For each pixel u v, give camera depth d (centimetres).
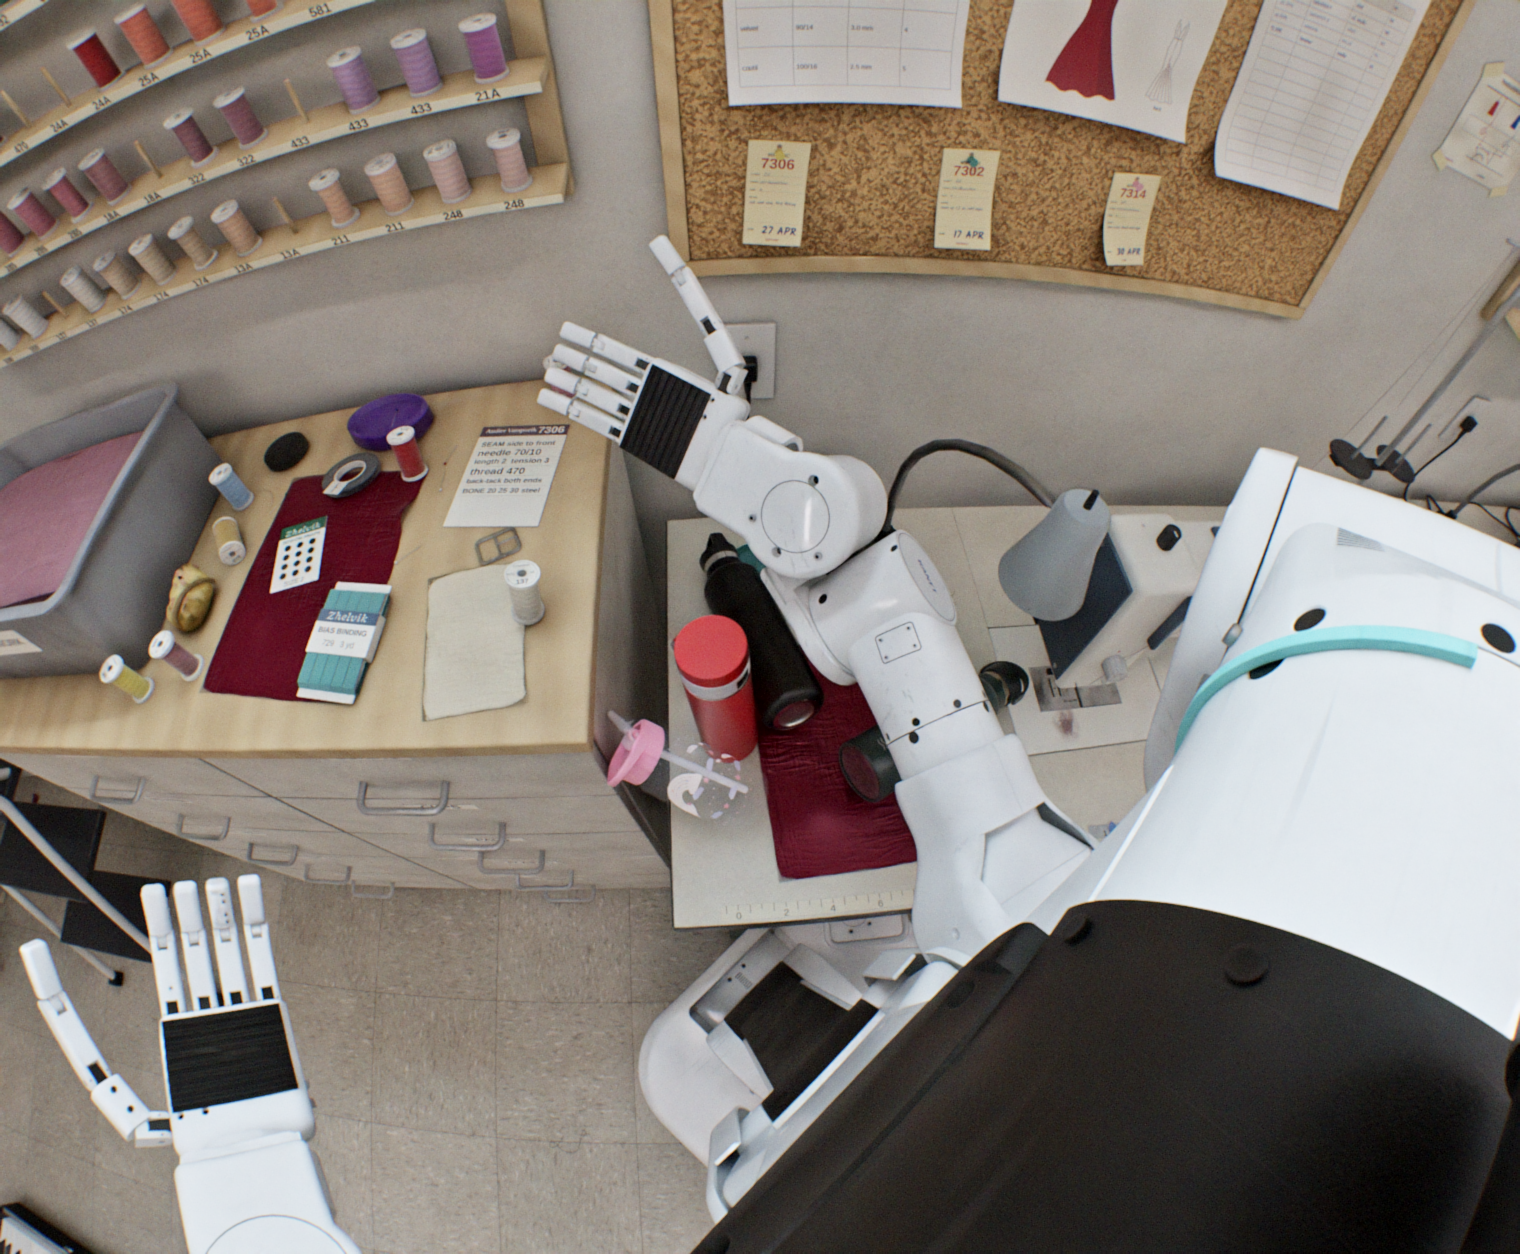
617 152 52.8
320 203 51.7
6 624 43.4
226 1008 28.0
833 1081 27.5
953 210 58.0
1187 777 10.7
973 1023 9.7
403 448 61.4
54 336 48.6
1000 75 44.9
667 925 134.0
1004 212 58.1
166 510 56.8
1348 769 7.5
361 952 128.9
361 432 67.5
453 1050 119.0
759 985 82.2
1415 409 79.0
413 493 64.1
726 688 56.7
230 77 38.0
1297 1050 5.1
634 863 103.9
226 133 42.5
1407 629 8.2
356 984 125.1
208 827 83.3
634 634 87.6
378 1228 97.0
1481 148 39.3
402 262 59.7
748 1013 78.2
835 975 78.8
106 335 57.3
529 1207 102.4
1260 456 17.5
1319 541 13.6
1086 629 61.0
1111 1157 5.5
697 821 70.6
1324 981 5.5
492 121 48.3
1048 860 36.8
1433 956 5.1
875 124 50.4
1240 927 6.7
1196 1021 6.2
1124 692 77.5
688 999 93.6
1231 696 11.3
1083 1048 7.0
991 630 82.2
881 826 69.8
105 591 48.1
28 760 57.1
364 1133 107.9
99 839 95.8
